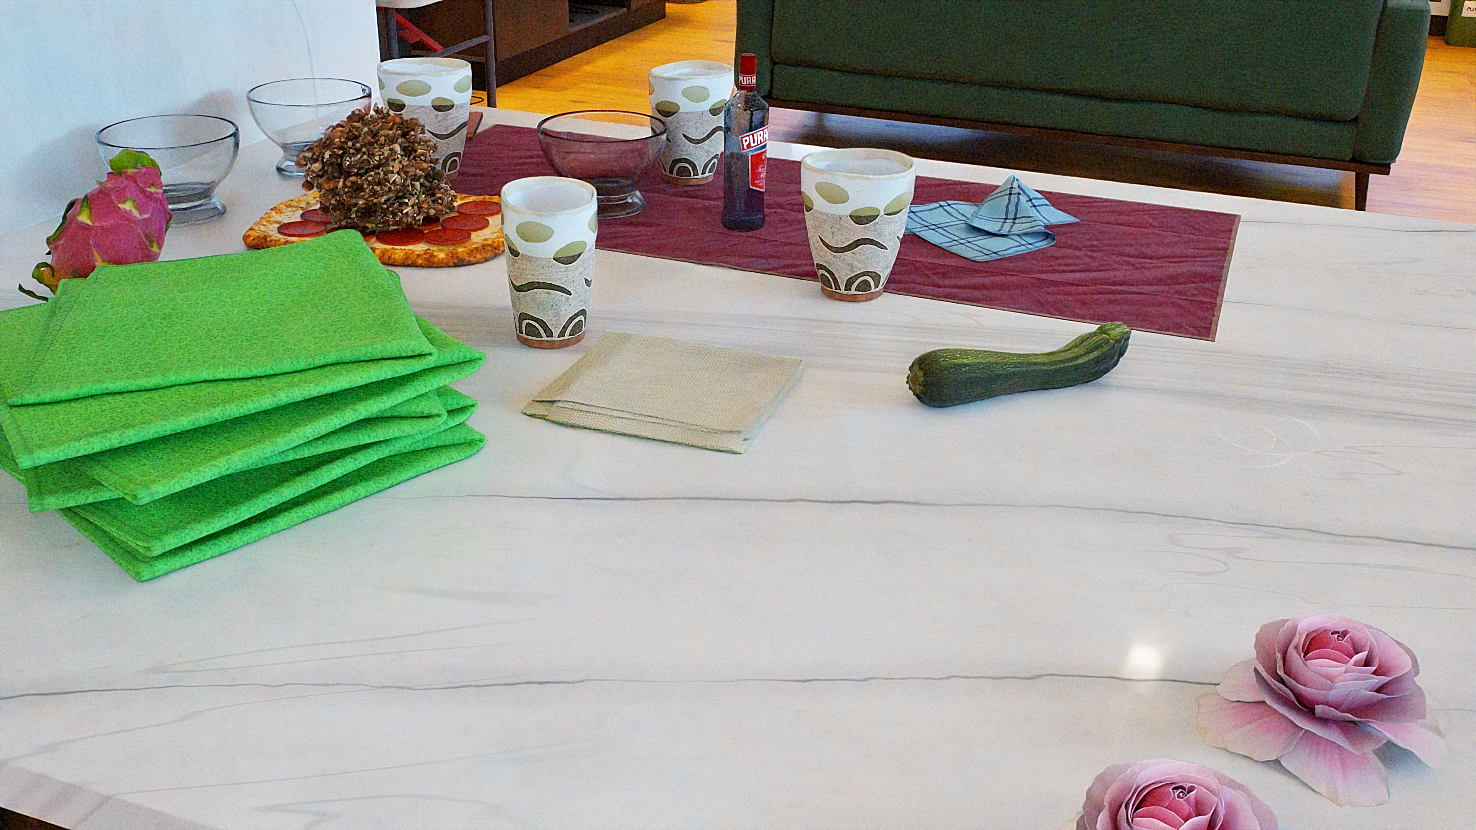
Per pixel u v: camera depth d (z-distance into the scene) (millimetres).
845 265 1127
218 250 1223
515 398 969
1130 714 672
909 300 1153
